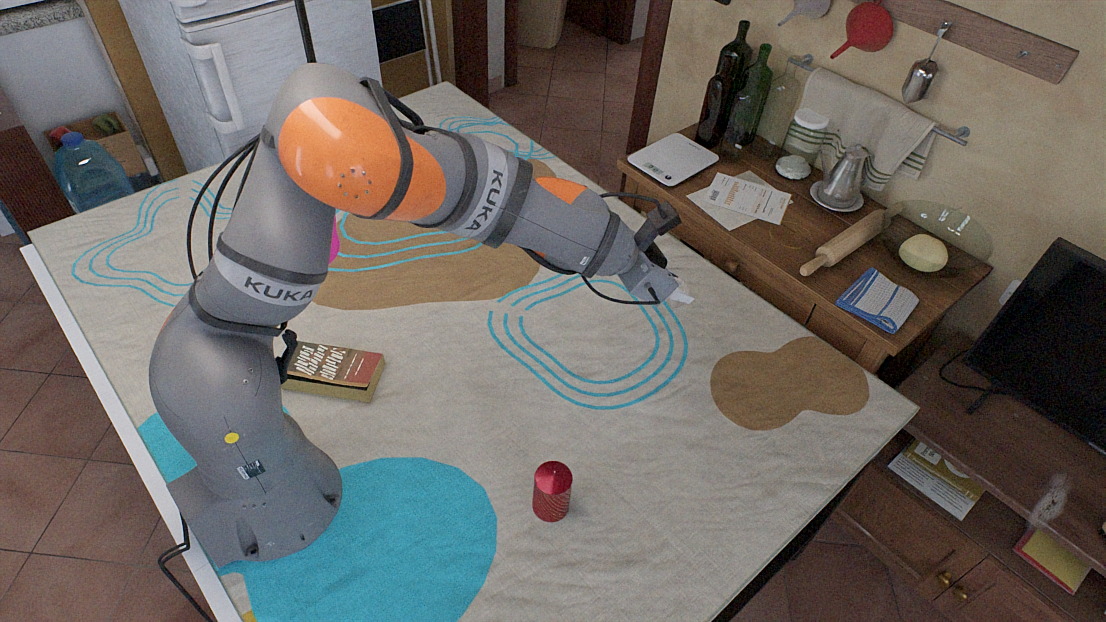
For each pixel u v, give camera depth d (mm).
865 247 1728
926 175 1735
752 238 1735
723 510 1294
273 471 1075
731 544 1249
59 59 2365
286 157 764
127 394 1419
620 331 1589
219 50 1870
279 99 793
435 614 1146
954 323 1858
